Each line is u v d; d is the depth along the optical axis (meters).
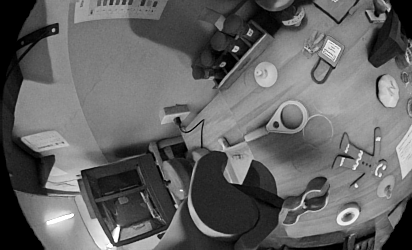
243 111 0.321
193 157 0.646
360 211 0.099
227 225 0.062
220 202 0.080
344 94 0.152
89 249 0.797
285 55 0.222
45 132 0.192
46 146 0.230
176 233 0.061
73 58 0.143
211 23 0.259
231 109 0.346
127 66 0.259
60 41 0.092
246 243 0.050
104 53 0.191
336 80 0.159
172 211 0.658
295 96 0.225
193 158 0.643
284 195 0.261
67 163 0.451
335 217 0.154
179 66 0.354
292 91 0.228
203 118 0.692
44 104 0.143
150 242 3.544
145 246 3.312
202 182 0.097
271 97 0.263
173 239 0.057
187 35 0.267
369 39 0.080
